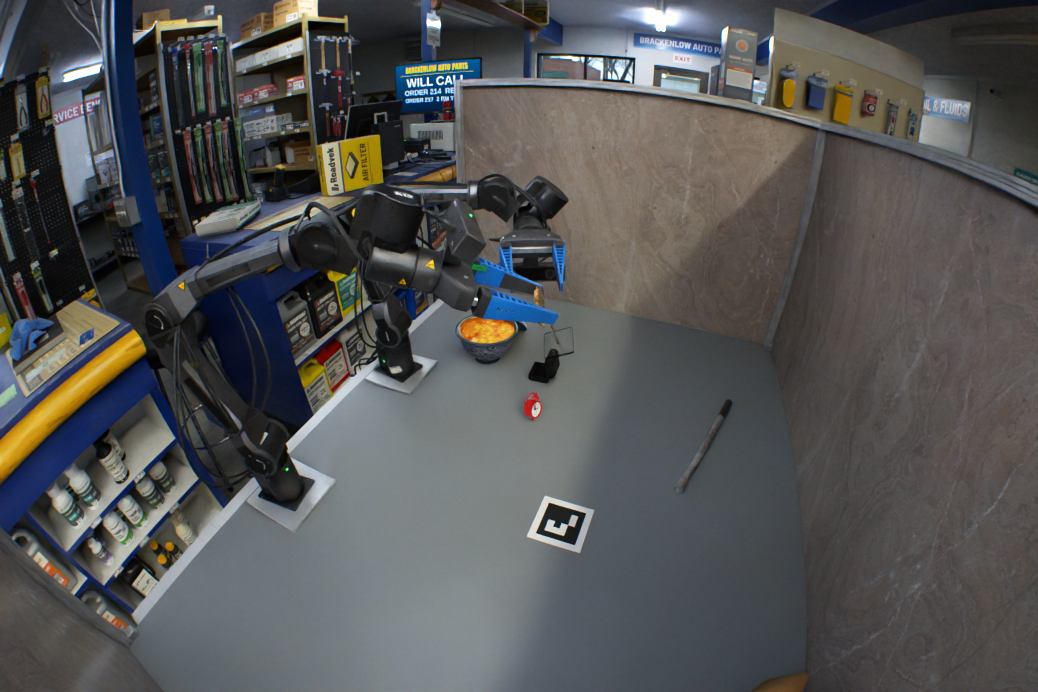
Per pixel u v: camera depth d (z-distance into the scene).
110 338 0.772
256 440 0.584
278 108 3.914
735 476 0.739
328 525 0.648
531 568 0.602
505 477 0.758
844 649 0.336
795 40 1.831
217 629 0.447
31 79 0.861
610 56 6.094
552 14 5.052
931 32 1.529
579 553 0.623
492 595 0.561
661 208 1.065
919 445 0.346
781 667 0.412
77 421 0.681
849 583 0.400
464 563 0.607
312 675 0.423
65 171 3.065
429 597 0.554
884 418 0.447
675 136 0.947
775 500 0.680
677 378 1.006
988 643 0.118
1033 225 0.165
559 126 1.044
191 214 2.417
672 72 5.913
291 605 0.512
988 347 0.243
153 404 0.977
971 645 0.137
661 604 0.537
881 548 0.360
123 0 0.712
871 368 0.515
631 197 1.080
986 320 0.249
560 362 1.061
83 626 0.271
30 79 0.854
